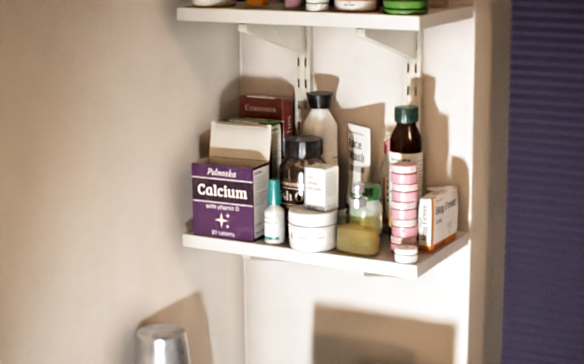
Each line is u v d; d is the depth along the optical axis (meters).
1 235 1.474
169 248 1.797
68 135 1.569
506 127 1.894
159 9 1.718
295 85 1.872
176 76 1.771
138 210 1.720
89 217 1.623
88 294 1.637
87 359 1.647
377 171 1.848
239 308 1.991
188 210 1.832
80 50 1.574
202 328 1.897
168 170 1.776
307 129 1.807
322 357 1.955
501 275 1.940
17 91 1.475
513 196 1.795
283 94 1.898
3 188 1.470
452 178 1.793
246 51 1.915
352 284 1.905
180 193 1.809
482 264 1.856
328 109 1.867
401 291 1.867
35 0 1.488
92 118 1.609
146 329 1.712
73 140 1.579
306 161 1.741
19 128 1.485
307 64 1.855
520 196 1.789
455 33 1.749
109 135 1.645
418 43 1.765
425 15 1.568
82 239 1.615
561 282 1.781
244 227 1.741
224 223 1.754
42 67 1.512
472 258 1.814
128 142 1.684
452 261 1.818
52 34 1.522
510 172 1.787
